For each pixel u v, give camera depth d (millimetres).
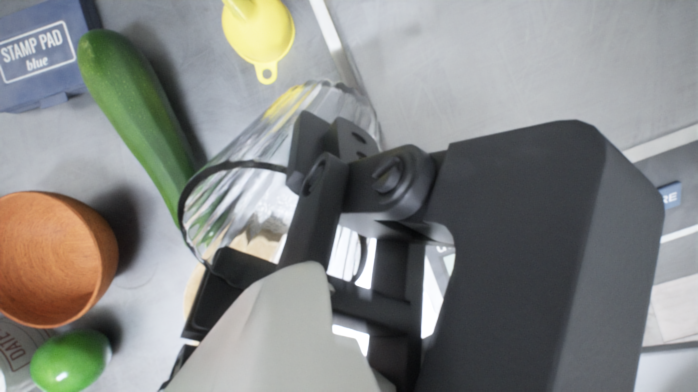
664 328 1123
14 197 261
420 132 191
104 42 241
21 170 312
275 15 248
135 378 324
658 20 174
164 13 284
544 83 182
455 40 184
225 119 289
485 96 186
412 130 192
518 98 184
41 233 298
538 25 180
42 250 301
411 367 54
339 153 75
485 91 186
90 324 323
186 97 290
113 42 244
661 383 261
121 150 301
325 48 275
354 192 58
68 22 275
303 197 65
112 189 306
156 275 311
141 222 306
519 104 185
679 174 213
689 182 216
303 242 53
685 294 1106
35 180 312
